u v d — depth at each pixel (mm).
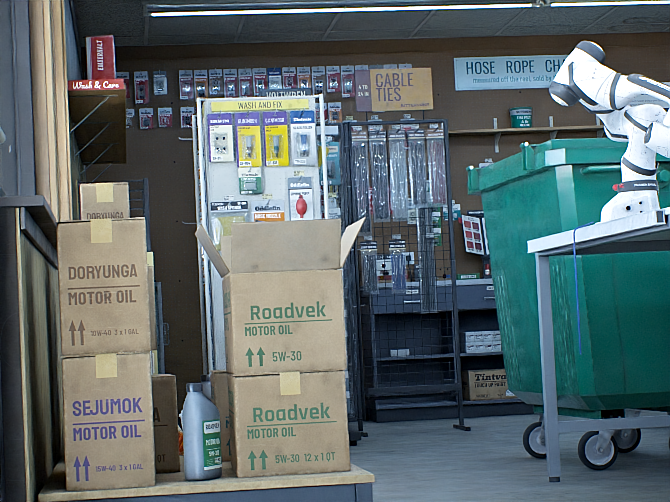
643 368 6489
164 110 11432
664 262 6505
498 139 11634
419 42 11686
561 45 11812
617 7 10921
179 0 9885
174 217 11399
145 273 3868
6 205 3726
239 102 7686
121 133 9006
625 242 6266
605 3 10310
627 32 11866
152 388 4237
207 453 3928
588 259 6446
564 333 6583
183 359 11348
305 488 3856
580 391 6488
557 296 6619
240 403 3978
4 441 3693
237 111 7683
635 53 11876
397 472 6970
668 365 6507
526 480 6305
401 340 11525
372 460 7719
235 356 3980
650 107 5435
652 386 6495
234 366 3978
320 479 3855
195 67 11480
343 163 8912
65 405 3831
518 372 7279
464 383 11322
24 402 3705
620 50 11864
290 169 7700
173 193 11408
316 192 7707
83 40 11173
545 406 6198
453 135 11647
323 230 3973
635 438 7420
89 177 11344
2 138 3518
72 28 9335
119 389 3846
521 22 11307
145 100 11398
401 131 9885
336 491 3864
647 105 5455
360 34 11450
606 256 6459
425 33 11533
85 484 3822
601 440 6588
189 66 11475
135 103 11397
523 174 6728
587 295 6445
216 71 11471
